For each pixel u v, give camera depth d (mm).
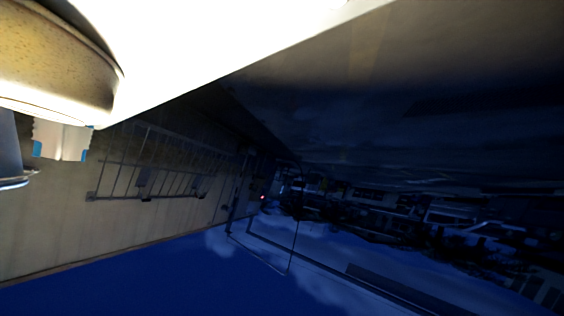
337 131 1581
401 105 989
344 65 755
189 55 119
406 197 8779
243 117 1631
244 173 2929
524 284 9866
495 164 1766
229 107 1446
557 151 1239
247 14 82
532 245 2705
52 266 1134
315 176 4670
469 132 1175
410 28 550
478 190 3720
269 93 1105
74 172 1074
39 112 148
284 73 879
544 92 716
